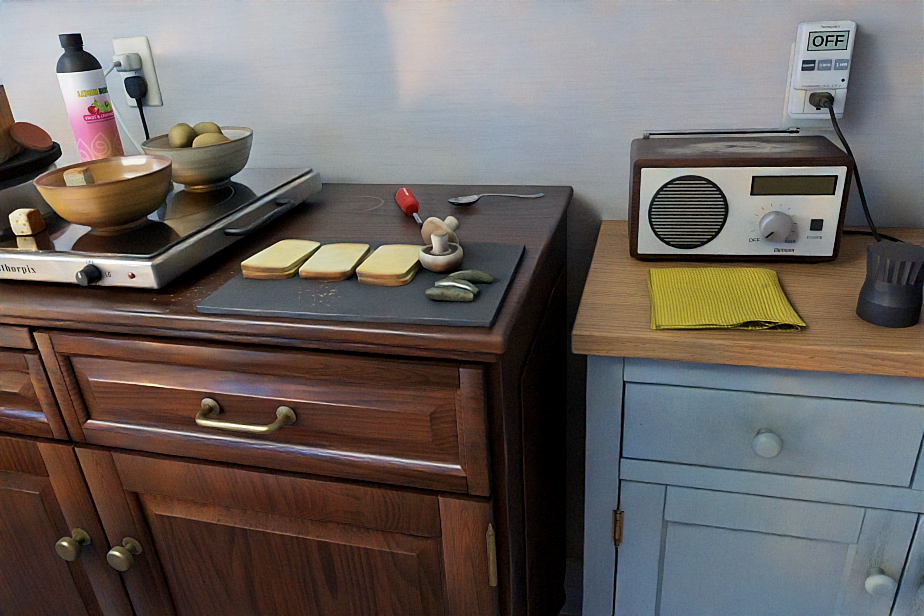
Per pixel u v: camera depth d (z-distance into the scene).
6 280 0.806
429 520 0.723
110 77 1.189
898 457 0.718
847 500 0.755
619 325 0.738
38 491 0.889
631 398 0.771
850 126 0.927
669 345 0.710
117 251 0.732
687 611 0.890
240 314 0.676
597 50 0.970
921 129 0.906
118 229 0.804
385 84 1.069
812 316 0.730
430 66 1.040
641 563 0.867
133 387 0.758
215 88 1.146
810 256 0.843
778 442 0.720
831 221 0.816
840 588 0.813
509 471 0.710
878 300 0.695
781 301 0.737
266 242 0.872
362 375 0.666
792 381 0.713
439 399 0.663
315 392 0.698
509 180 1.083
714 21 0.917
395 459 0.707
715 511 0.806
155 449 0.789
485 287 0.684
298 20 1.062
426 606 0.789
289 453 0.737
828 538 0.782
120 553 0.847
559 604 1.269
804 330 0.703
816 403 0.717
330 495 0.745
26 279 0.768
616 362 0.757
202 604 0.896
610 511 0.845
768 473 0.769
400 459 0.706
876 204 0.960
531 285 0.715
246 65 1.115
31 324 0.757
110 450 0.814
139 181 0.765
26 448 0.850
